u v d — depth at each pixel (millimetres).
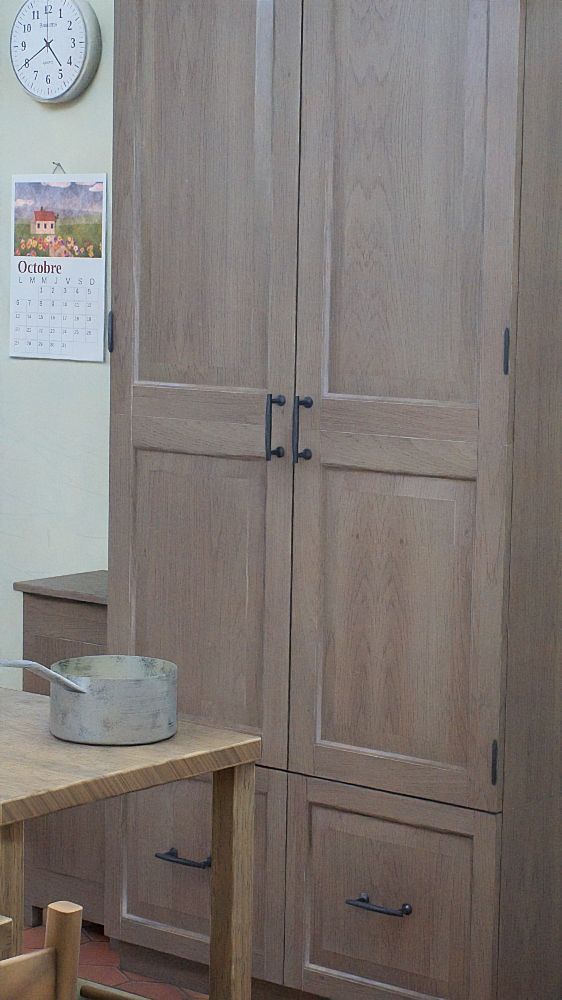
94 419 5063
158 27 4266
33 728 2841
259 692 4235
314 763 4153
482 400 3860
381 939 4085
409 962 4048
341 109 4012
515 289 3817
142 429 4365
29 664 2651
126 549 4414
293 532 4145
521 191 3804
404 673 4009
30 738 2782
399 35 3916
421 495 3959
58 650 4731
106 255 5004
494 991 3949
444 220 3884
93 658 2886
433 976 4017
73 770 2615
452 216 3873
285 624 4173
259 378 4177
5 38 5154
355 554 4059
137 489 4395
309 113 4051
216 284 4221
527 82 3790
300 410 4114
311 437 4102
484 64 3818
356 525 4053
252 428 4189
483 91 3823
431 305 3915
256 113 4131
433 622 3961
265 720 4220
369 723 4067
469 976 3966
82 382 5078
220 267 4212
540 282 3873
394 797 4042
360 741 4090
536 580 3942
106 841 4507
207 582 4288
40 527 5197
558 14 3849
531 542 3919
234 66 4155
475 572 3895
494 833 3909
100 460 5061
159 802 4409
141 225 4339
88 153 5016
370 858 4088
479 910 3941
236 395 4208
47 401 5153
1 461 5263
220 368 4231
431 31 3873
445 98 3865
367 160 3979
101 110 4982
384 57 3939
